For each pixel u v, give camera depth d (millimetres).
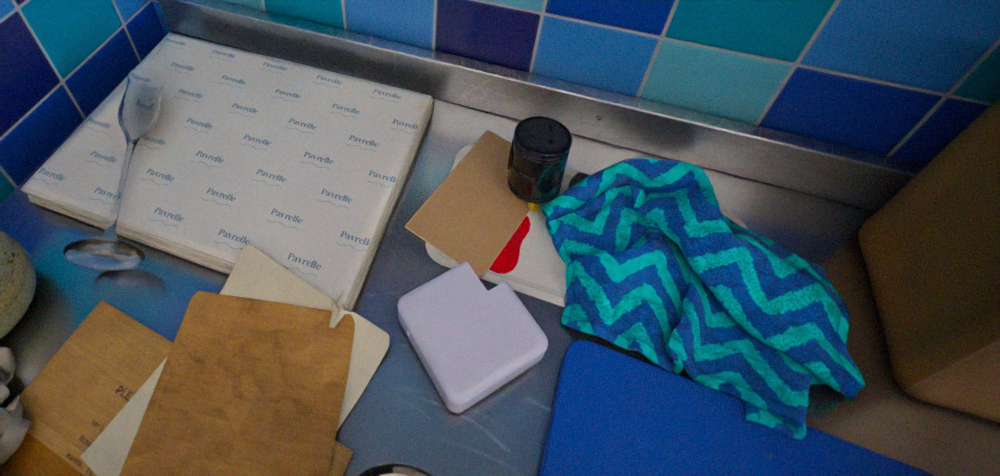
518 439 419
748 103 535
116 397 443
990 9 409
